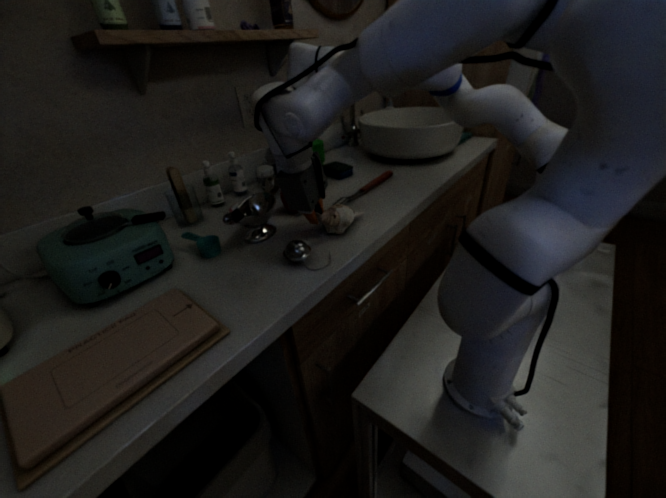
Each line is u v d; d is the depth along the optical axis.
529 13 0.294
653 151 0.240
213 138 0.908
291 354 0.632
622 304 1.612
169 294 0.531
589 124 0.254
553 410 0.531
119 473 0.354
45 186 0.654
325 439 0.868
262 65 0.959
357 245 0.664
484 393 0.512
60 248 0.552
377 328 0.917
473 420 0.526
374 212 0.789
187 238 0.685
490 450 0.487
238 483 0.768
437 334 0.686
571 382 0.571
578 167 0.278
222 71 0.868
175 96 0.793
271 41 0.887
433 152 1.029
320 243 0.682
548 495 0.437
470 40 0.279
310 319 0.611
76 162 0.681
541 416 0.524
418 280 1.087
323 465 0.919
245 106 0.952
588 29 0.212
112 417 0.371
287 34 0.825
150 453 0.810
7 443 0.357
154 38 0.599
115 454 0.343
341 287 0.669
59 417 0.358
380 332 0.948
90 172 0.705
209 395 0.426
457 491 0.802
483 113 0.673
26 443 0.336
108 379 0.395
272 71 0.974
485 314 0.344
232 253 0.676
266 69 0.974
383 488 0.899
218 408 0.956
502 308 0.325
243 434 1.044
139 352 0.428
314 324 0.629
